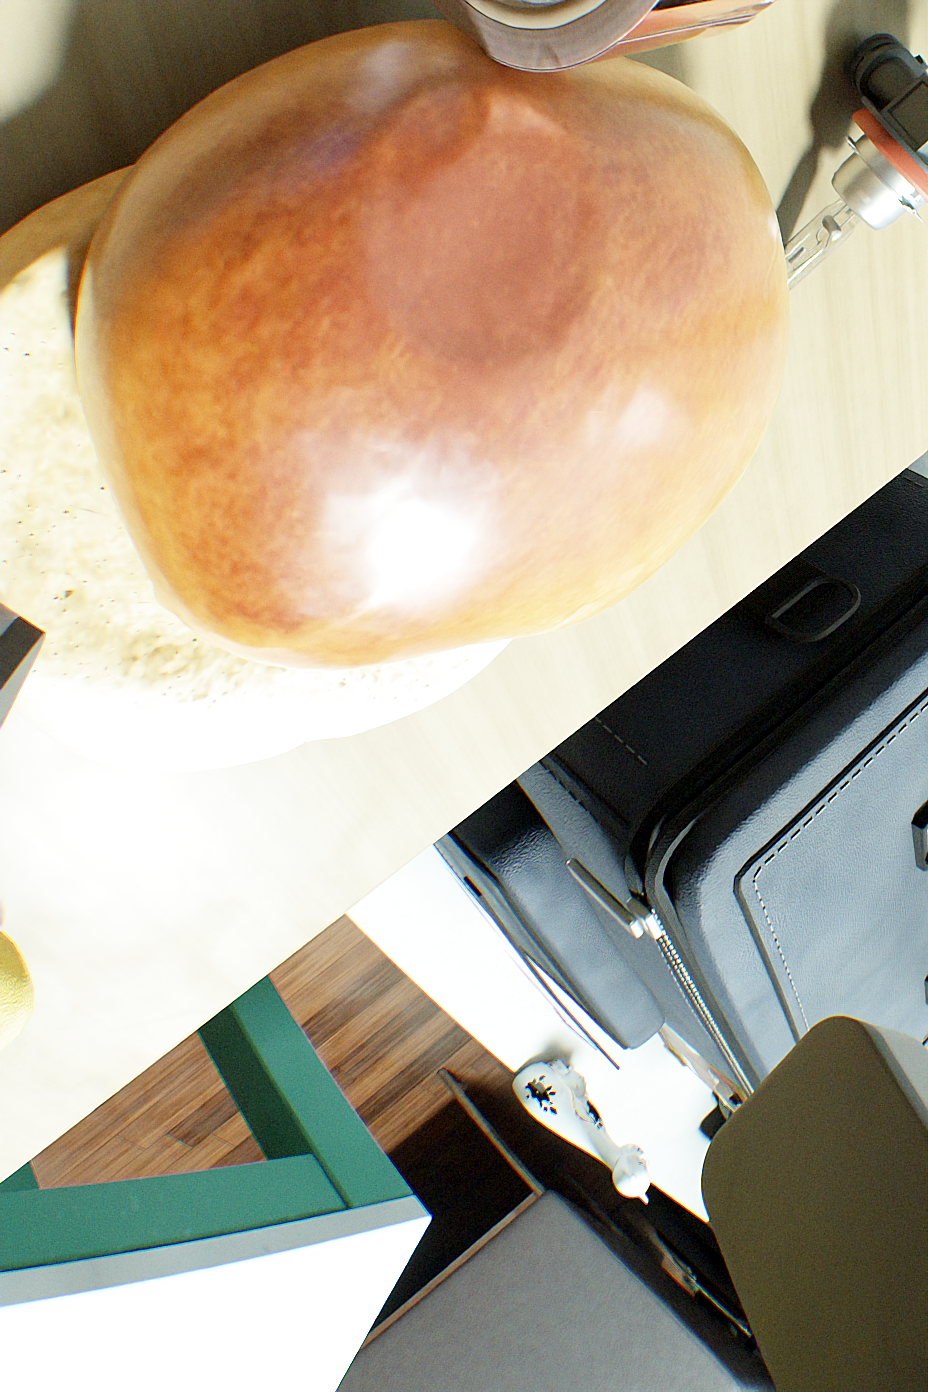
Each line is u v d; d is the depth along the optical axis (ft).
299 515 0.327
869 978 1.371
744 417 0.500
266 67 0.329
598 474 0.413
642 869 0.963
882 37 0.698
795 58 0.669
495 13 0.360
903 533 1.287
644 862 0.962
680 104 0.454
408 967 1.707
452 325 0.349
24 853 0.399
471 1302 3.493
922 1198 0.181
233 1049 1.264
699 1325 3.845
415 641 0.391
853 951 1.273
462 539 0.372
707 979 1.071
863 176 0.677
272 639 0.350
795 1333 0.174
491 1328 3.401
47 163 0.331
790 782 1.002
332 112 0.320
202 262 0.292
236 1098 1.225
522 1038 2.079
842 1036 0.225
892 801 1.197
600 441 0.407
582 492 0.410
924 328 0.917
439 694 0.548
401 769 0.611
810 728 1.047
